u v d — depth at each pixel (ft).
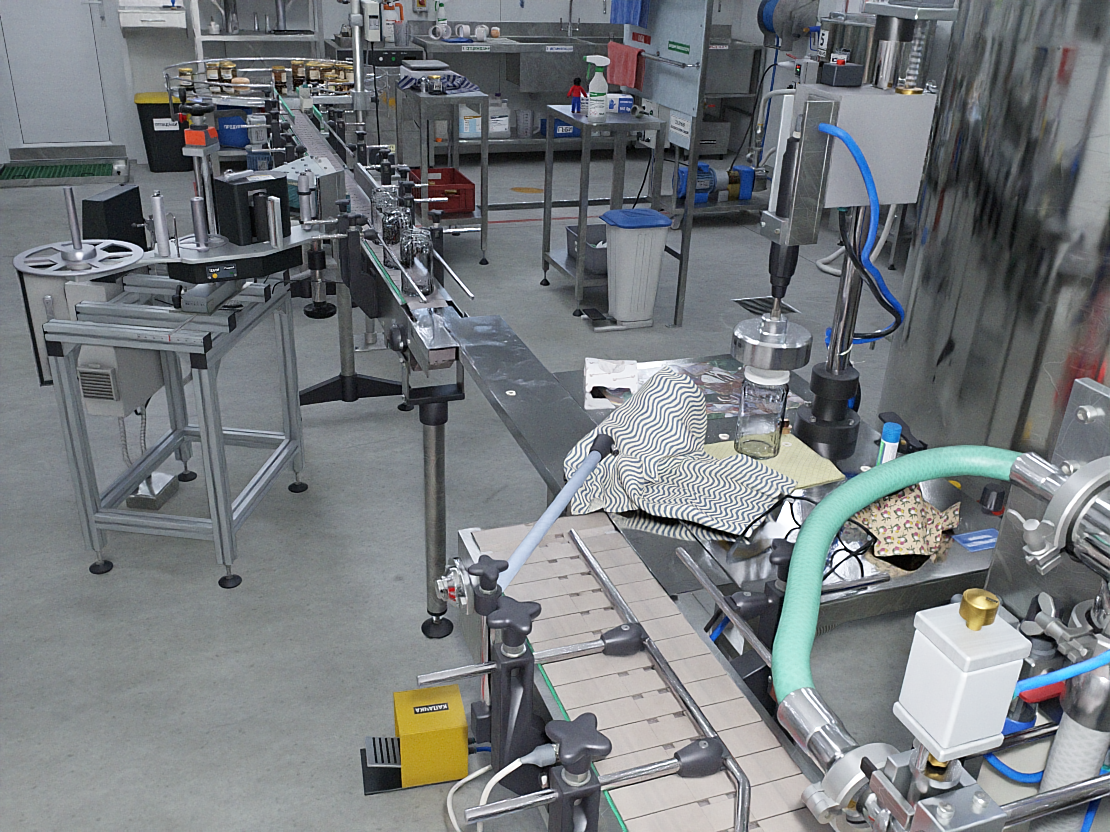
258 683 7.565
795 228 4.565
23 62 22.220
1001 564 3.521
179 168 22.671
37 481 10.118
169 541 9.240
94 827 6.304
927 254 7.930
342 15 23.464
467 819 2.703
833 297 16.420
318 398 11.510
